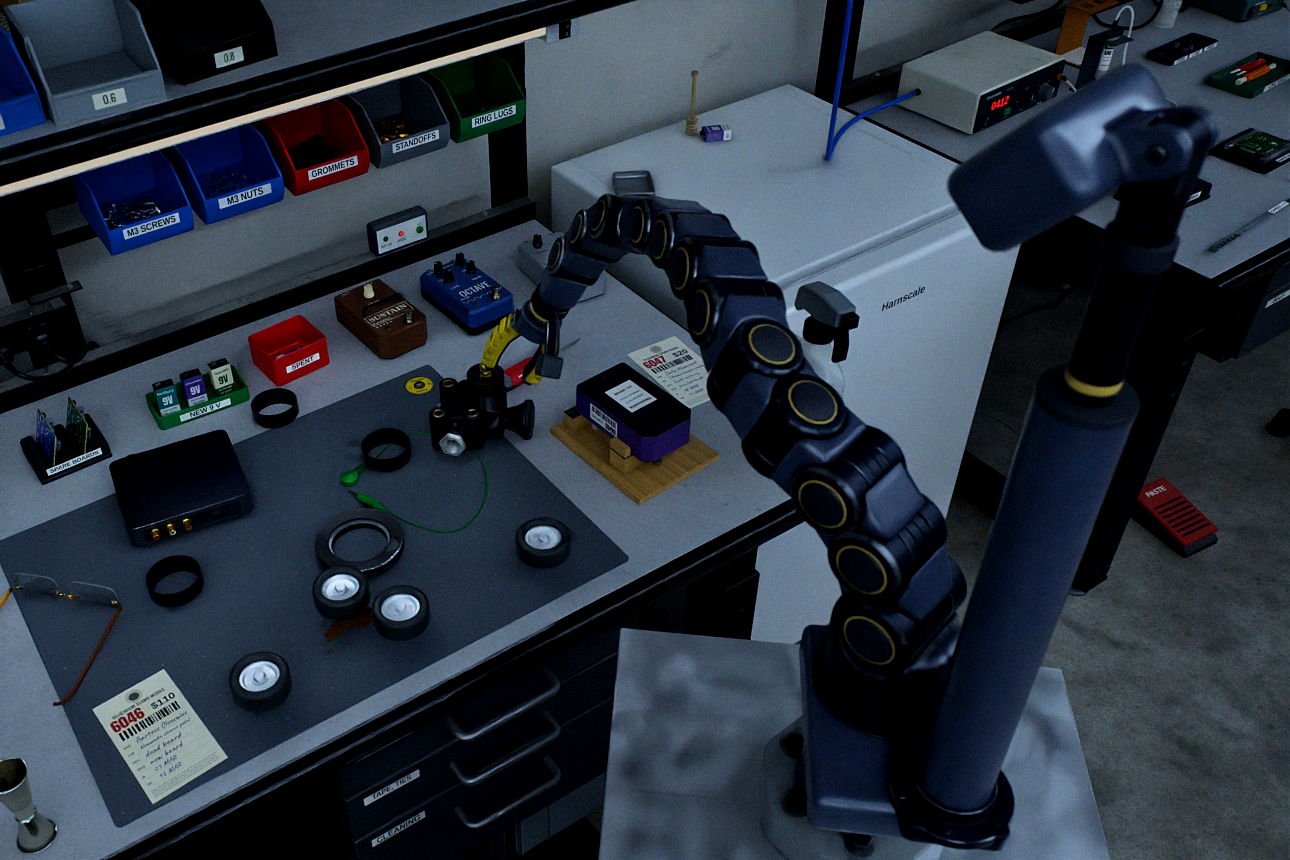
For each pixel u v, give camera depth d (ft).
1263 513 7.948
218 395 5.229
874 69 7.942
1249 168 6.341
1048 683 3.889
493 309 5.473
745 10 7.055
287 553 4.480
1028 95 6.799
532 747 4.515
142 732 3.878
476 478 4.751
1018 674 2.496
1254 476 8.223
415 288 5.851
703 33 6.974
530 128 6.661
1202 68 7.305
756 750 3.749
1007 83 6.688
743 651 4.054
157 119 3.638
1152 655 7.099
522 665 4.083
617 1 4.326
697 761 3.729
